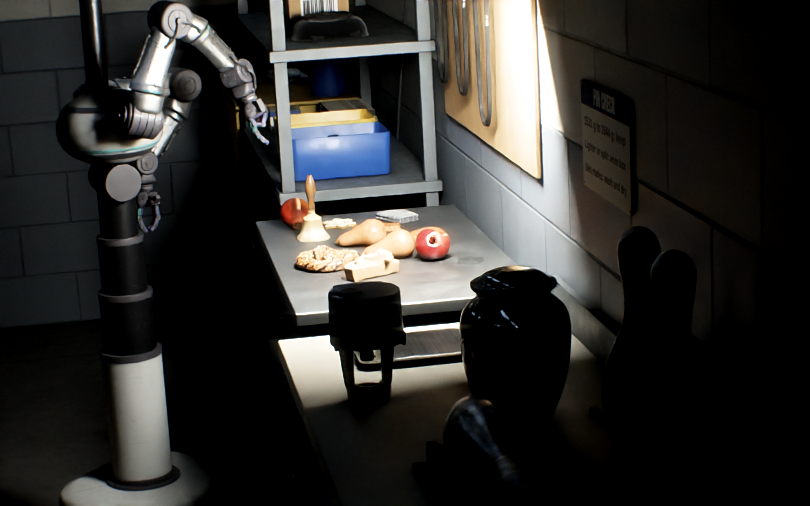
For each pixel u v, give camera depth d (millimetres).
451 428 2510
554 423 2844
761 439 2414
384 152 4723
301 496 3939
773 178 2278
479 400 2527
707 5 2468
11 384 6065
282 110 4517
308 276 3829
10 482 5098
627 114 2888
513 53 3634
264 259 4379
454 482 2395
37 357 6381
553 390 2790
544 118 3487
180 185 6800
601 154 3069
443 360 3223
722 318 2531
